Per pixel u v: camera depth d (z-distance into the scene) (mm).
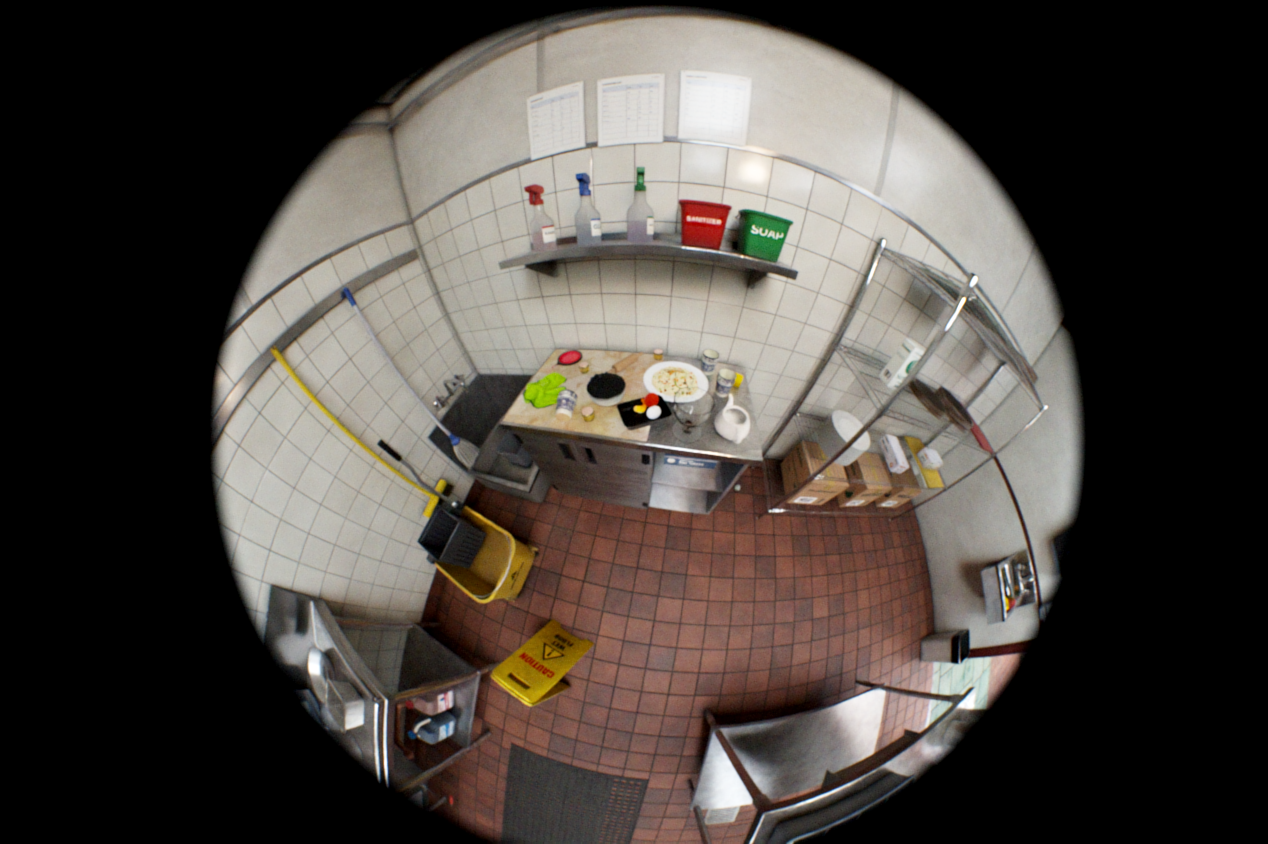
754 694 722
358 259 284
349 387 456
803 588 1120
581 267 755
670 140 324
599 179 457
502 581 827
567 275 789
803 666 782
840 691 582
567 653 779
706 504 1362
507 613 1012
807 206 404
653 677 845
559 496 1548
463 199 437
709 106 197
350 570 394
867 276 493
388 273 470
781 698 668
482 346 1143
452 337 1039
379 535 621
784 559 1262
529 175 418
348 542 425
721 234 469
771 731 430
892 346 675
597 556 1304
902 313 536
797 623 978
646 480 1013
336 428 411
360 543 494
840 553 1232
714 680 815
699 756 468
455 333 1051
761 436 1429
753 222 411
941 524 951
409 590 736
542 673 570
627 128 292
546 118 229
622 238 634
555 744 489
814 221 436
